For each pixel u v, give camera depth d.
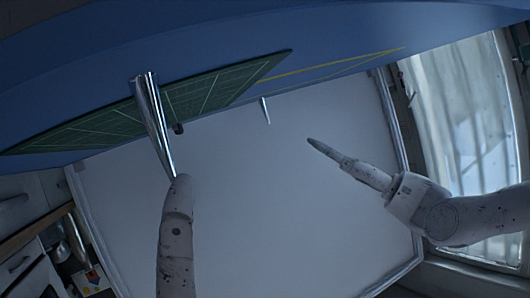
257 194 0.888
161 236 0.095
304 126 0.948
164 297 0.080
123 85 0.191
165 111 0.394
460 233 0.403
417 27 0.325
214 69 0.250
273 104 0.912
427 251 2.030
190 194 0.116
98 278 1.252
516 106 1.093
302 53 0.313
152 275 0.769
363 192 1.027
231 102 0.621
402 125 1.940
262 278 0.887
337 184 0.988
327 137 0.977
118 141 0.572
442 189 0.480
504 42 1.043
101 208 0.727
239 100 0.674
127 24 0.125
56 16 0.111
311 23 0.198
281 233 0.913
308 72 0.532
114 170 0.745
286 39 0.227
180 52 0.170
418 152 1.864
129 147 0.761
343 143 0.999
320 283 0.961
